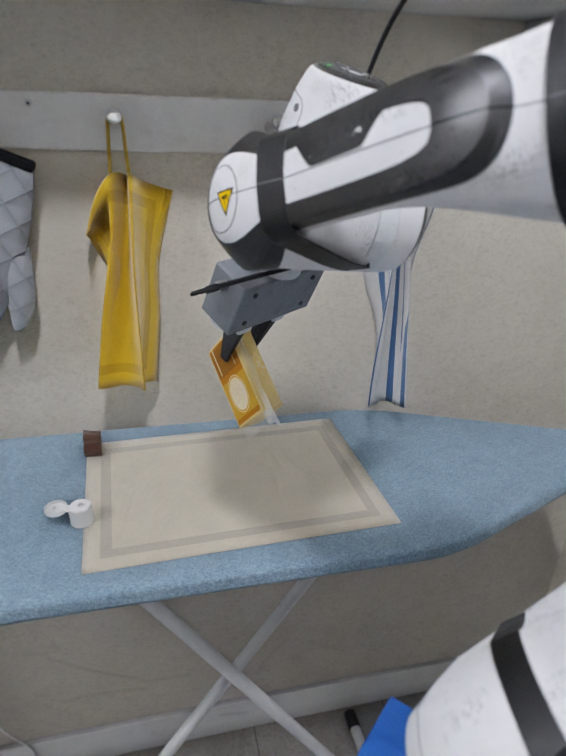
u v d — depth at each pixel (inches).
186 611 48.08
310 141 14.16
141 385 33.62
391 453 36.01
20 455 34.44
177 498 31.27
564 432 39.09
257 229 16.08
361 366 41.54
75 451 35.01
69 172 31.84
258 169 15.40
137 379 33.84
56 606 25.04
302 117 19.23
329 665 55.30
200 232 34.83
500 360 44.12
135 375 33.92
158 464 34.03
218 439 36.69
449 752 11.91
